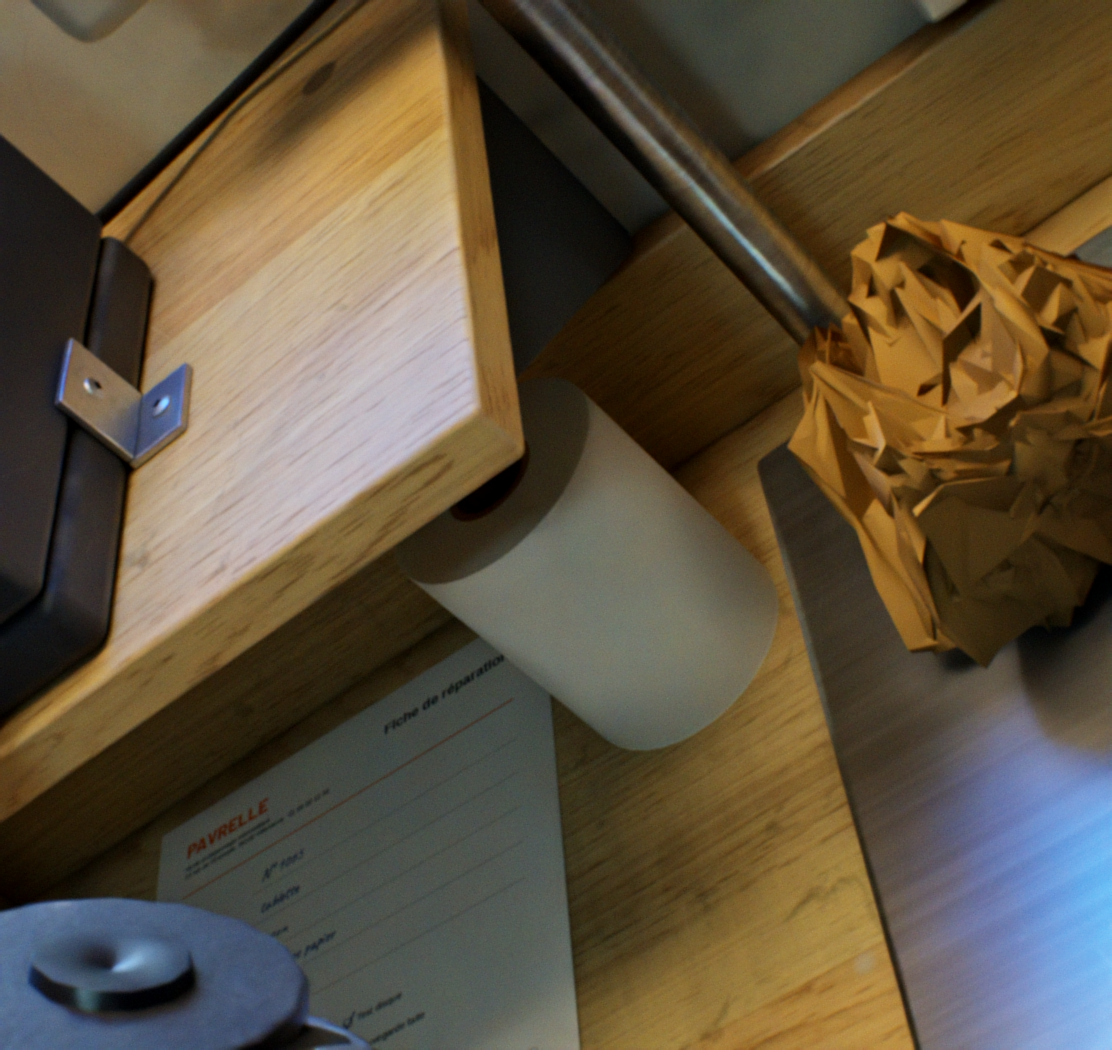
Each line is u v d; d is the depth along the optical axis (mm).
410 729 773
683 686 650
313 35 659
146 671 475
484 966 662
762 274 639
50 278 555
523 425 645
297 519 458
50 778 496
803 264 642
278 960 54
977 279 482
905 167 682
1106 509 496
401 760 765
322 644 803
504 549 609
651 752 672
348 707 813
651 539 629
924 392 504
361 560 459
